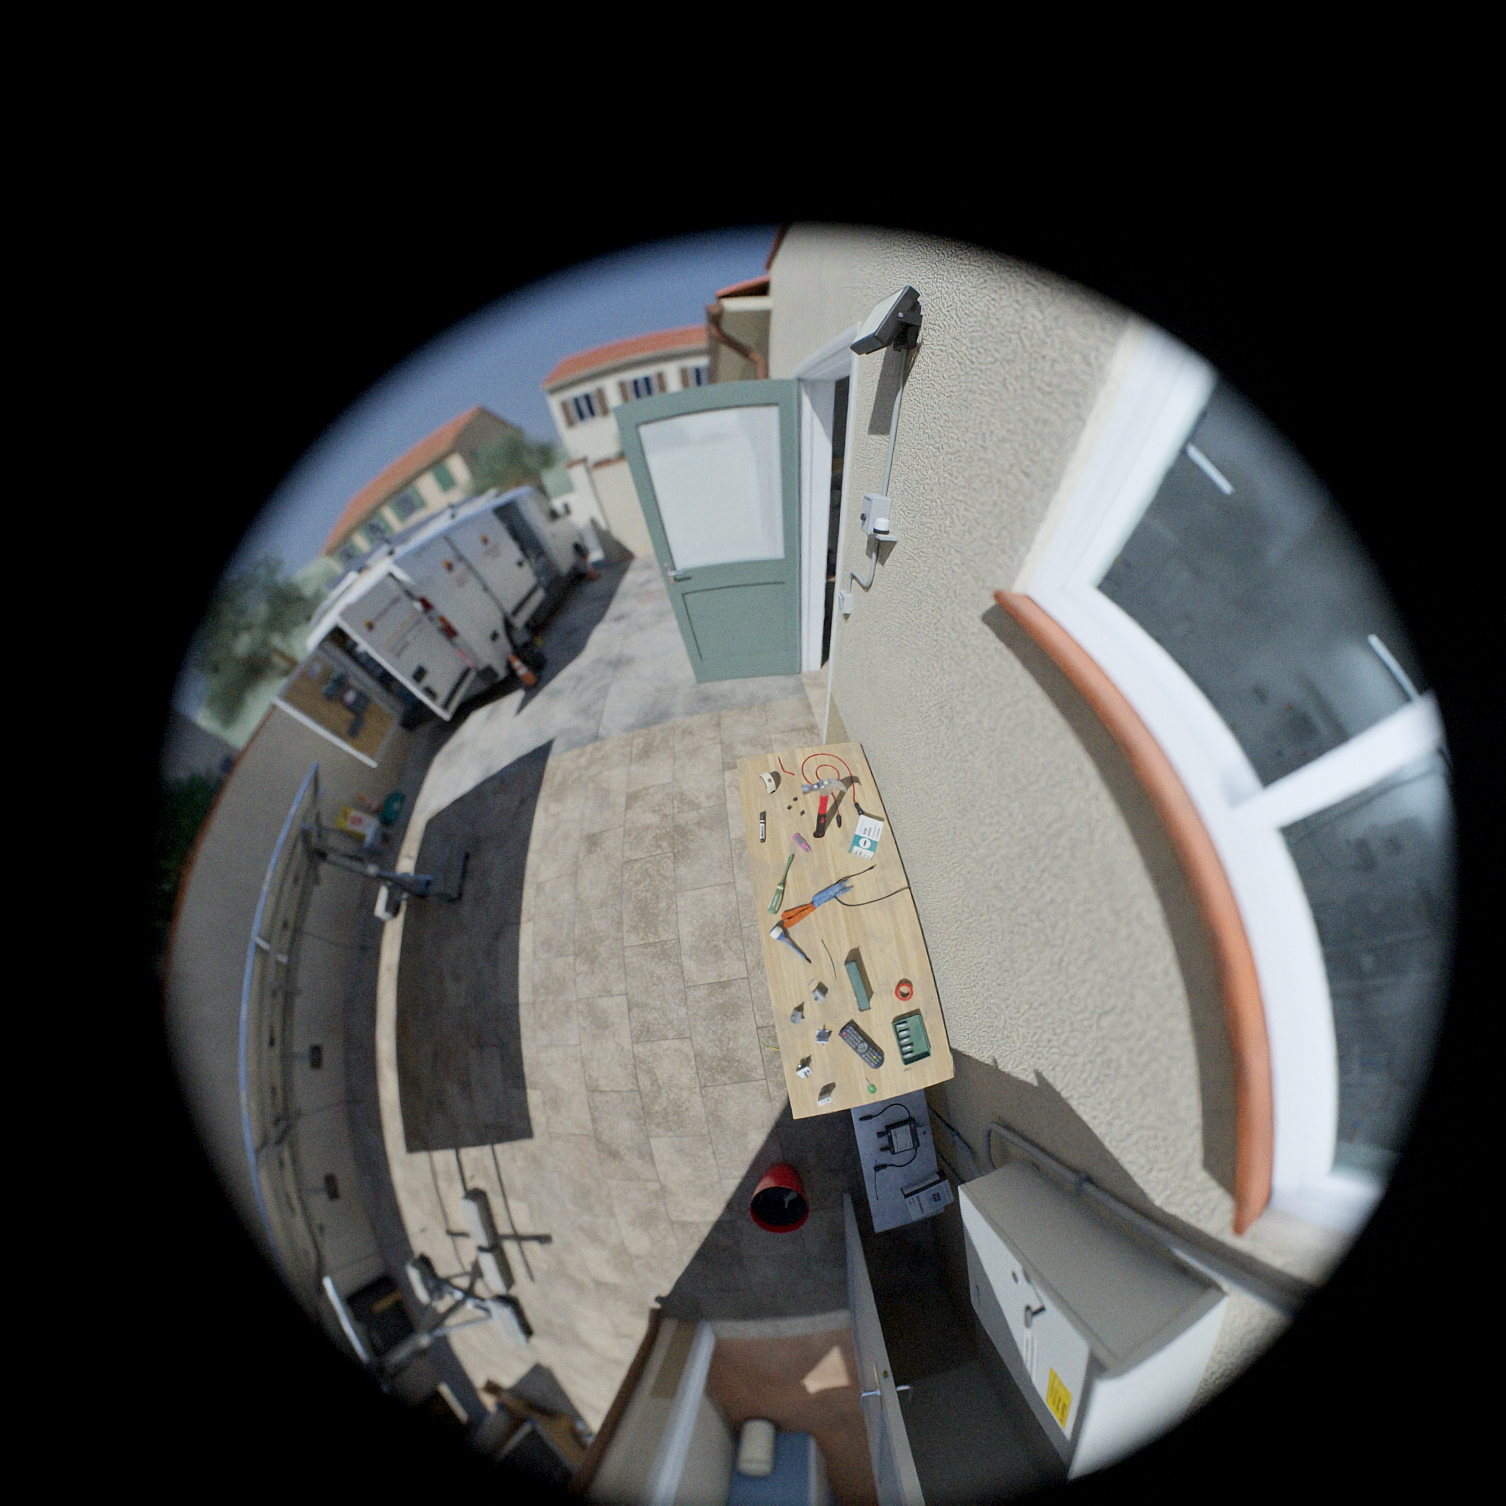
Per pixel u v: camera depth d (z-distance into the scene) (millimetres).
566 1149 1268
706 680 2391
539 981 1603
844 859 1060
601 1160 1267
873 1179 908
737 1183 1268
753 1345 835
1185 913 220
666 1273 1026
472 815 2029
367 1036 1316
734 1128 1377
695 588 1590
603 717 2321
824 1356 799
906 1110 1000
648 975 1639
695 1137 1352
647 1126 1359
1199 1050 189
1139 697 238
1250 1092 108
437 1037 1414
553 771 2138
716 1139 1353
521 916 1738
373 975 1509
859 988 872
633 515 3251
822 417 685
